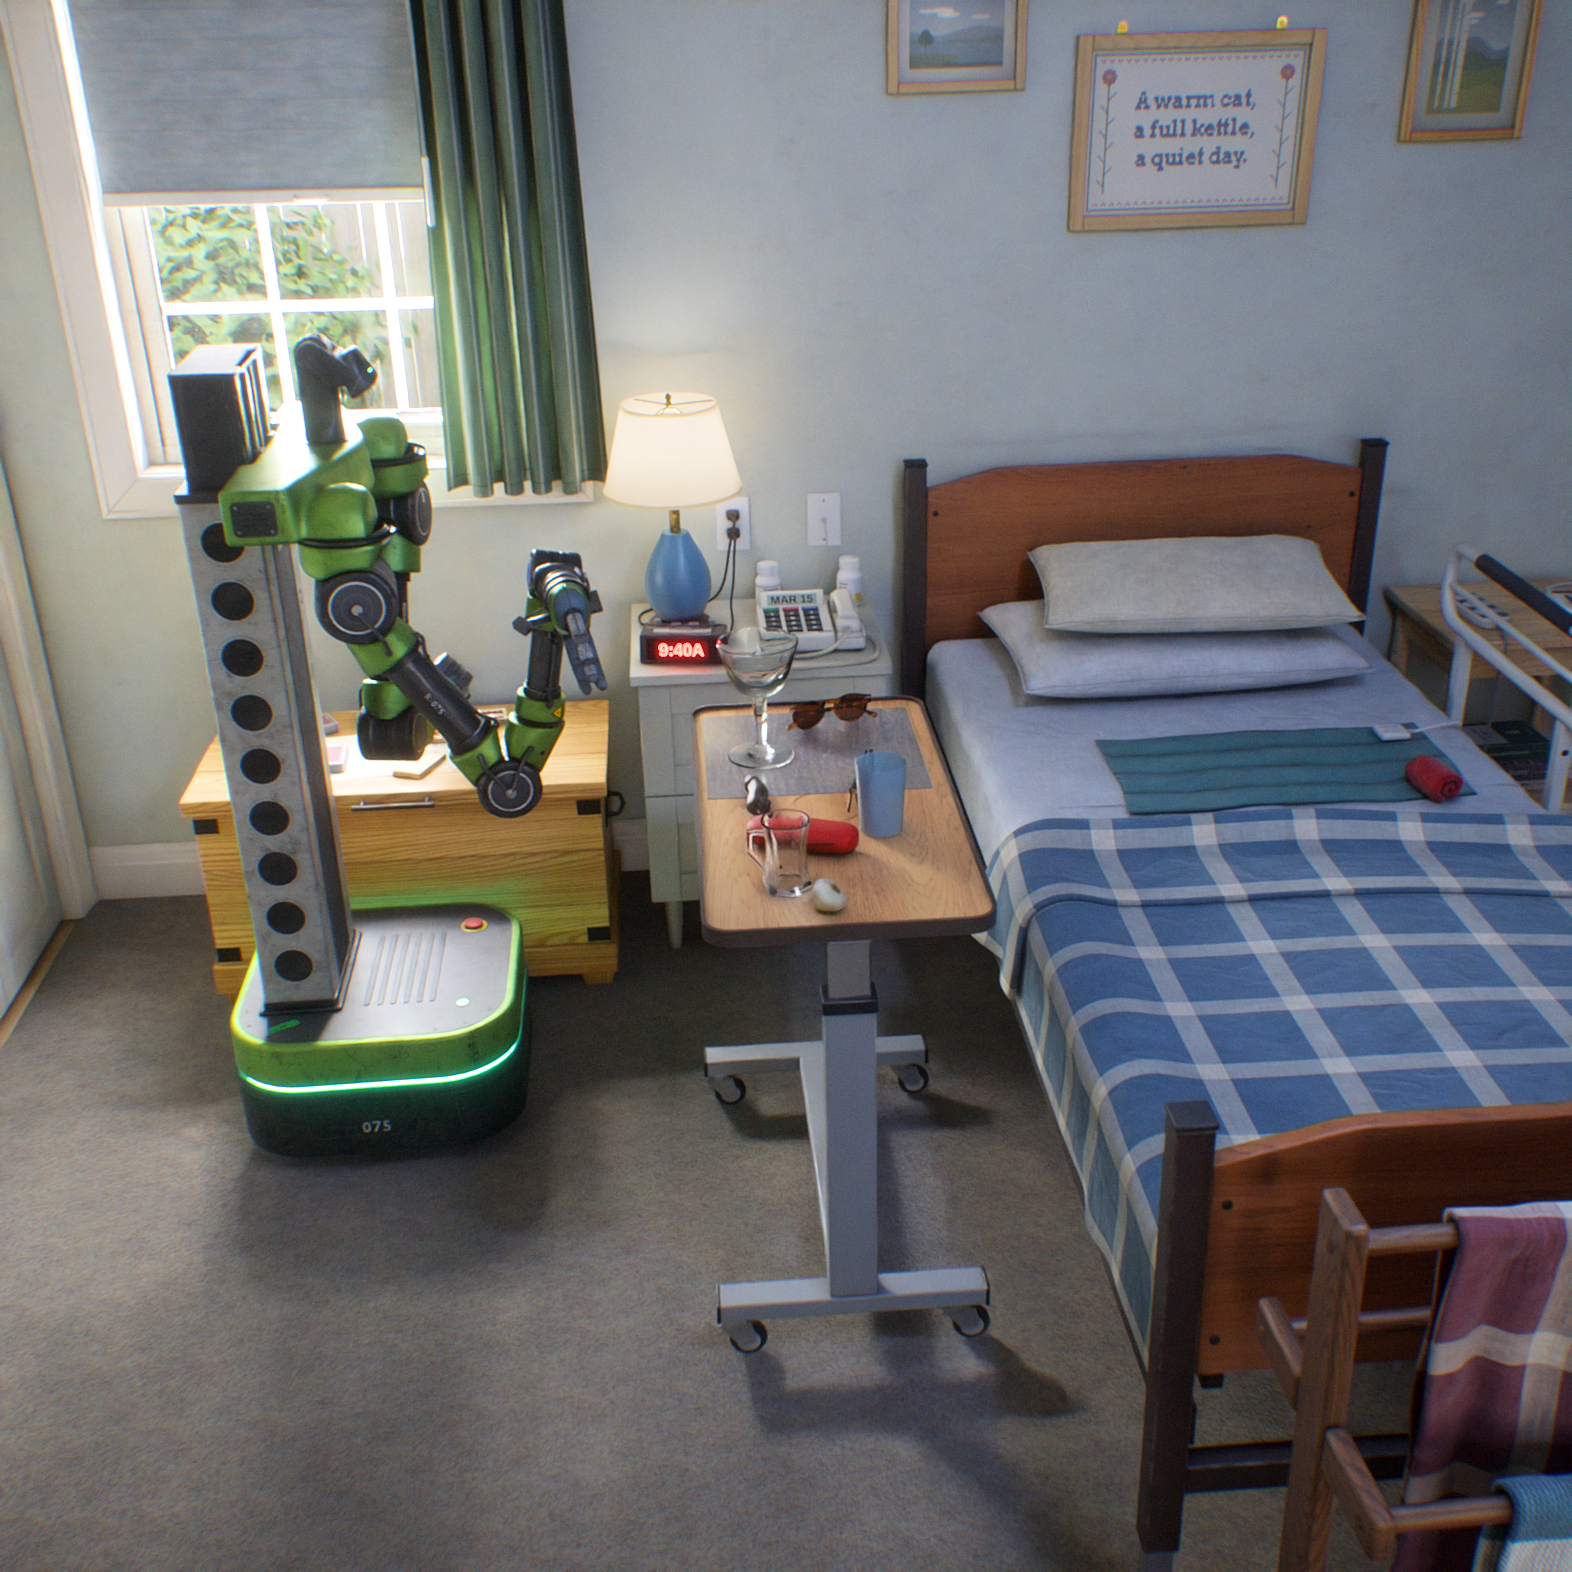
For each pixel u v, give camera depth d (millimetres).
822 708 2873
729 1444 2502
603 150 3416
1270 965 2513
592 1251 2875
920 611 3749
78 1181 3071
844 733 2871
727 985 3601
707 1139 3138
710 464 3418
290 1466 2485
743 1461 2474
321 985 3046
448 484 3563
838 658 3467
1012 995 2775
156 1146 3156
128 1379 2644
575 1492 2431
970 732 3315
